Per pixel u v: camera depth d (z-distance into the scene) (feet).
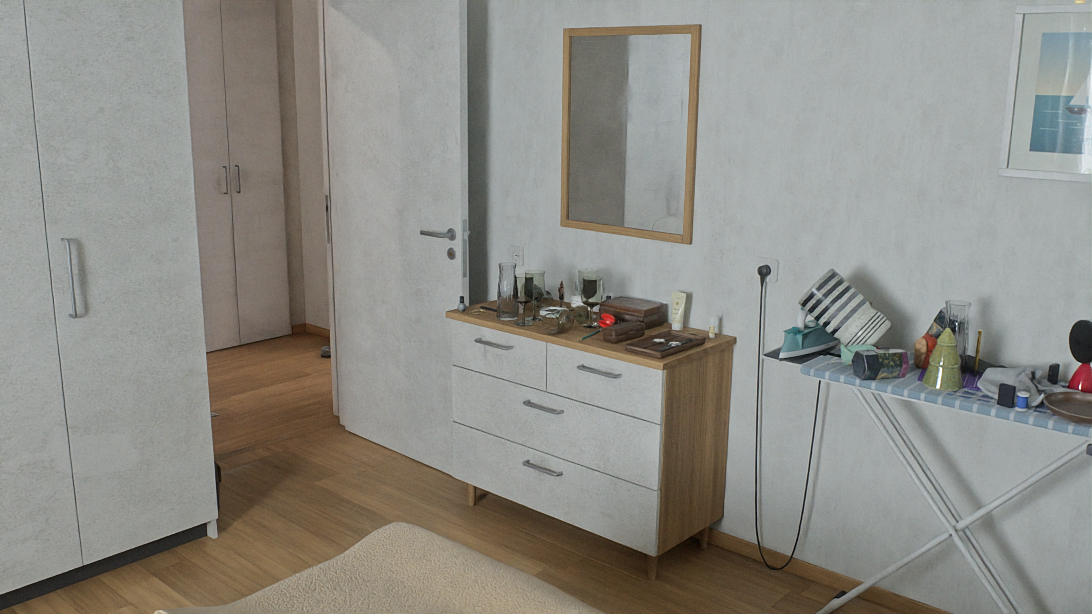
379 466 13.942
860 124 9.675
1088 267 8.497
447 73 12.335
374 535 7.281
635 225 11.695
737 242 10.842
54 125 9.468
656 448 10.271
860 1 9.465
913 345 9.686
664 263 11.551
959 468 9.573
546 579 10.849
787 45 10.053
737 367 11.111
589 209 12.127
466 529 12.032
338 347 15.303
